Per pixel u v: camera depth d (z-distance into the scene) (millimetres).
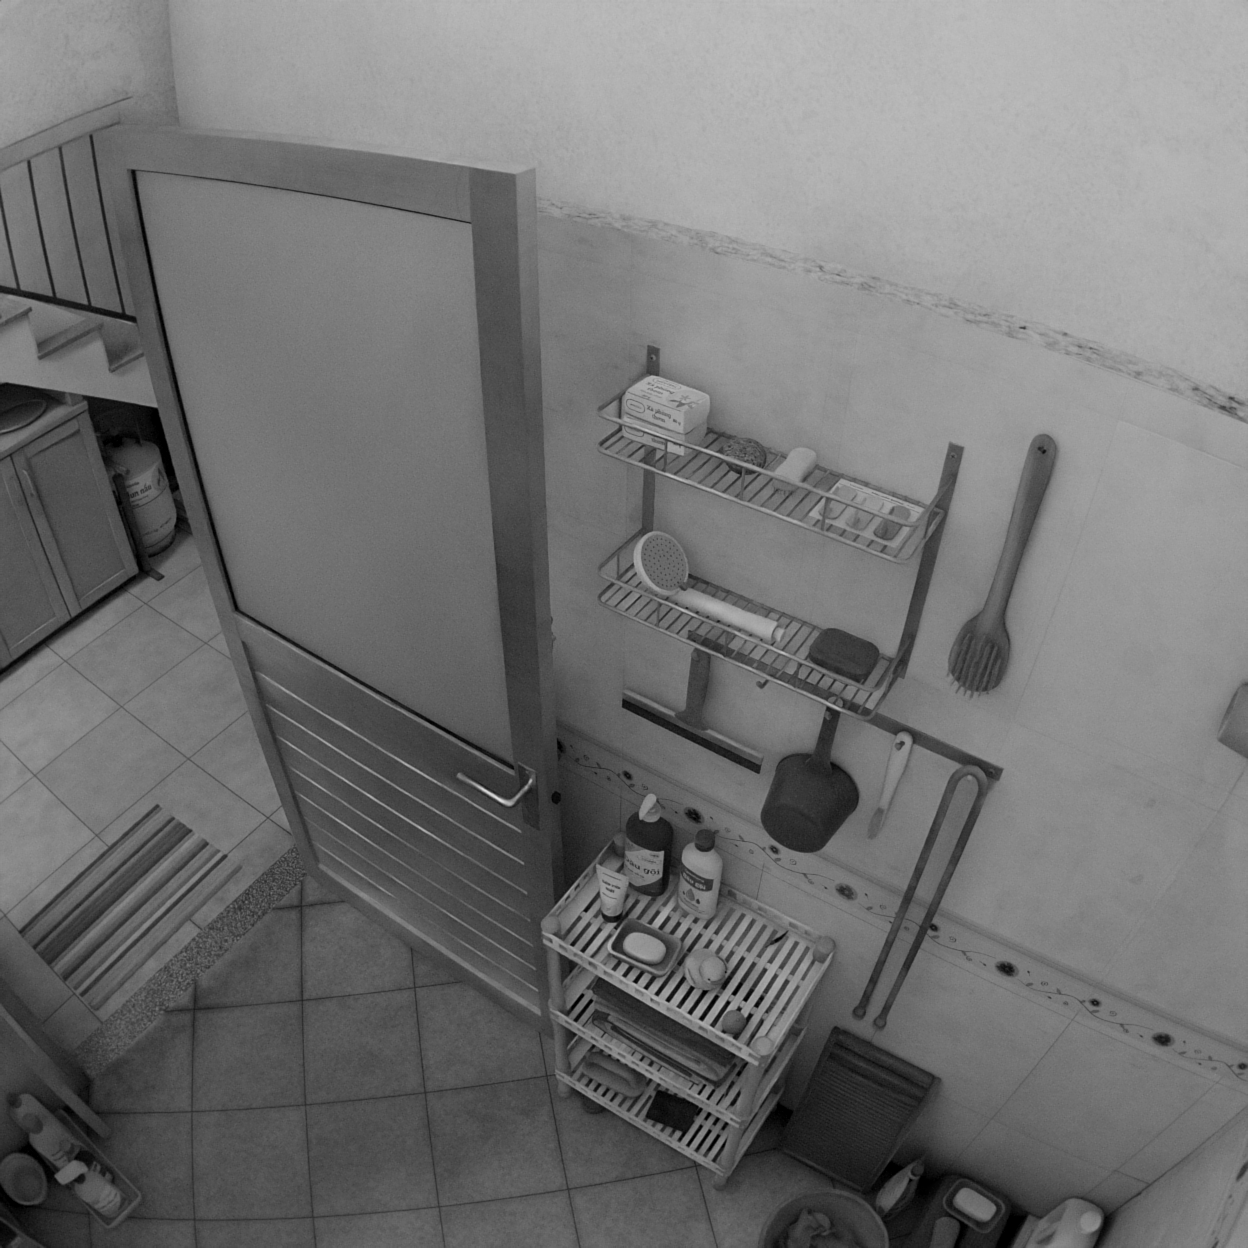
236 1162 2082
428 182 1089
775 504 1285
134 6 1318
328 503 1609
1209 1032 1333
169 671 3360
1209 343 863
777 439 1226
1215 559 970
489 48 1132
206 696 3273
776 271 1093
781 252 1086
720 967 1658
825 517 1090
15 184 3282
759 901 1810
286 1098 2228
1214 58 691
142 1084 2211
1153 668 1088
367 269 1249
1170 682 1083
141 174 1412
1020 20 787
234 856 2781
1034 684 1203
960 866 1457
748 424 1238
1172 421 921
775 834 1501
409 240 1178
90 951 2490
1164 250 840
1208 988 1289
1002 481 1079
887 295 1035
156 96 1463
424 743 1848
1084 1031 1500
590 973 2056
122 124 1422
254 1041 2340
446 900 2255
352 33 1227
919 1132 1981
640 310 1231
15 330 2831
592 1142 2185
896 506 1130
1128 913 1310
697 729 1565
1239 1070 1333
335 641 1860
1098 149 822
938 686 1295
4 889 2620
